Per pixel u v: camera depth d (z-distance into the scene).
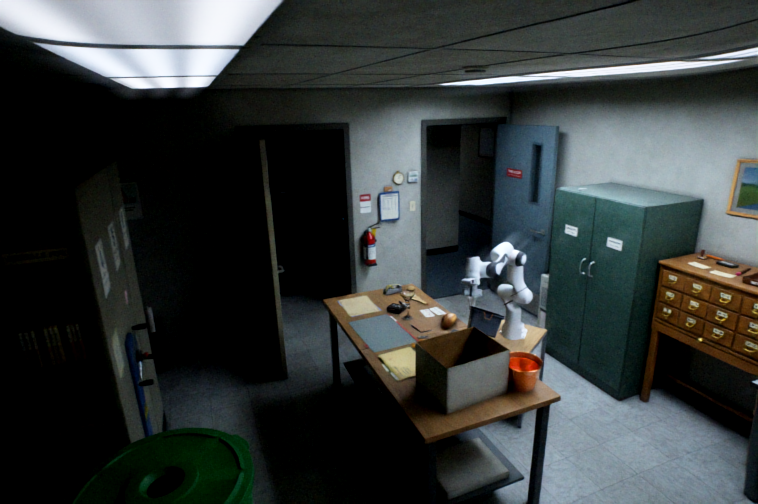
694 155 3.404
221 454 1.956
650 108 3.684
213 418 3.539
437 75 3.056
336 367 3.852
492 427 3.374
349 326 3.255
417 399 2.430
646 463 2.975
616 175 4.089
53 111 3.669
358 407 3.637
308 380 4.014
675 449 3.091
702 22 1.188
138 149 3.971
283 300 5.707
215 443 2.022
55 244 1.861
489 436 3.282
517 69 2.673
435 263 6.919
